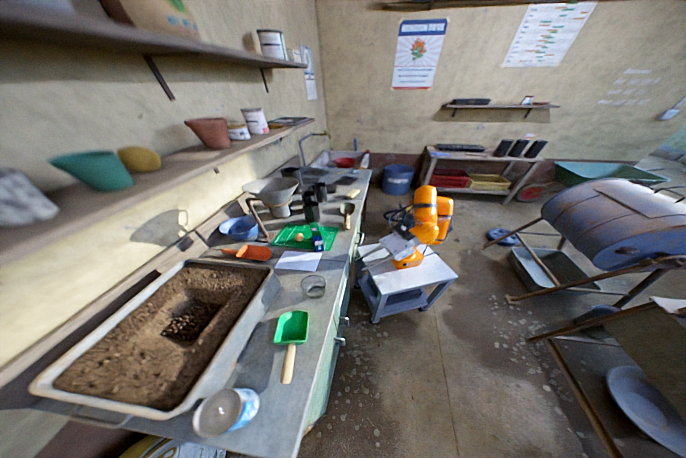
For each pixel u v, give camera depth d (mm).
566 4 1650
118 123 614
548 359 1201
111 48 542
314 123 2215
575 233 1221
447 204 826
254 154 1272
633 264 1112
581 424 974
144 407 421
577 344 1272
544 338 1181
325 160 2592
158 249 779
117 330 555
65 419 588
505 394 1069
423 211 706
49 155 496
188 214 883
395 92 2278
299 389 526
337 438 940
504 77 2056
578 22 1715
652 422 978
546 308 1475
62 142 513
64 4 364
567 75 1984
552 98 2139
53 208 407
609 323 878
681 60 1809
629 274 1732
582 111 2193
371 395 1067
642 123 2207
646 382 1075
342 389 1090
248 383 537
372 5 1791
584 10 1662
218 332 549
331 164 2611
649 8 1614
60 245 533
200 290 666
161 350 510
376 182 3276
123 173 496
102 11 550
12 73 433
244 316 565
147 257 745
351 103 2423
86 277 591
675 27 1670
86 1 520
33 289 500
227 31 952
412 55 2015
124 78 613
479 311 1458
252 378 546
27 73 451
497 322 1390
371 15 1839
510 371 1154
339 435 948
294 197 1413
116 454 733
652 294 1568
